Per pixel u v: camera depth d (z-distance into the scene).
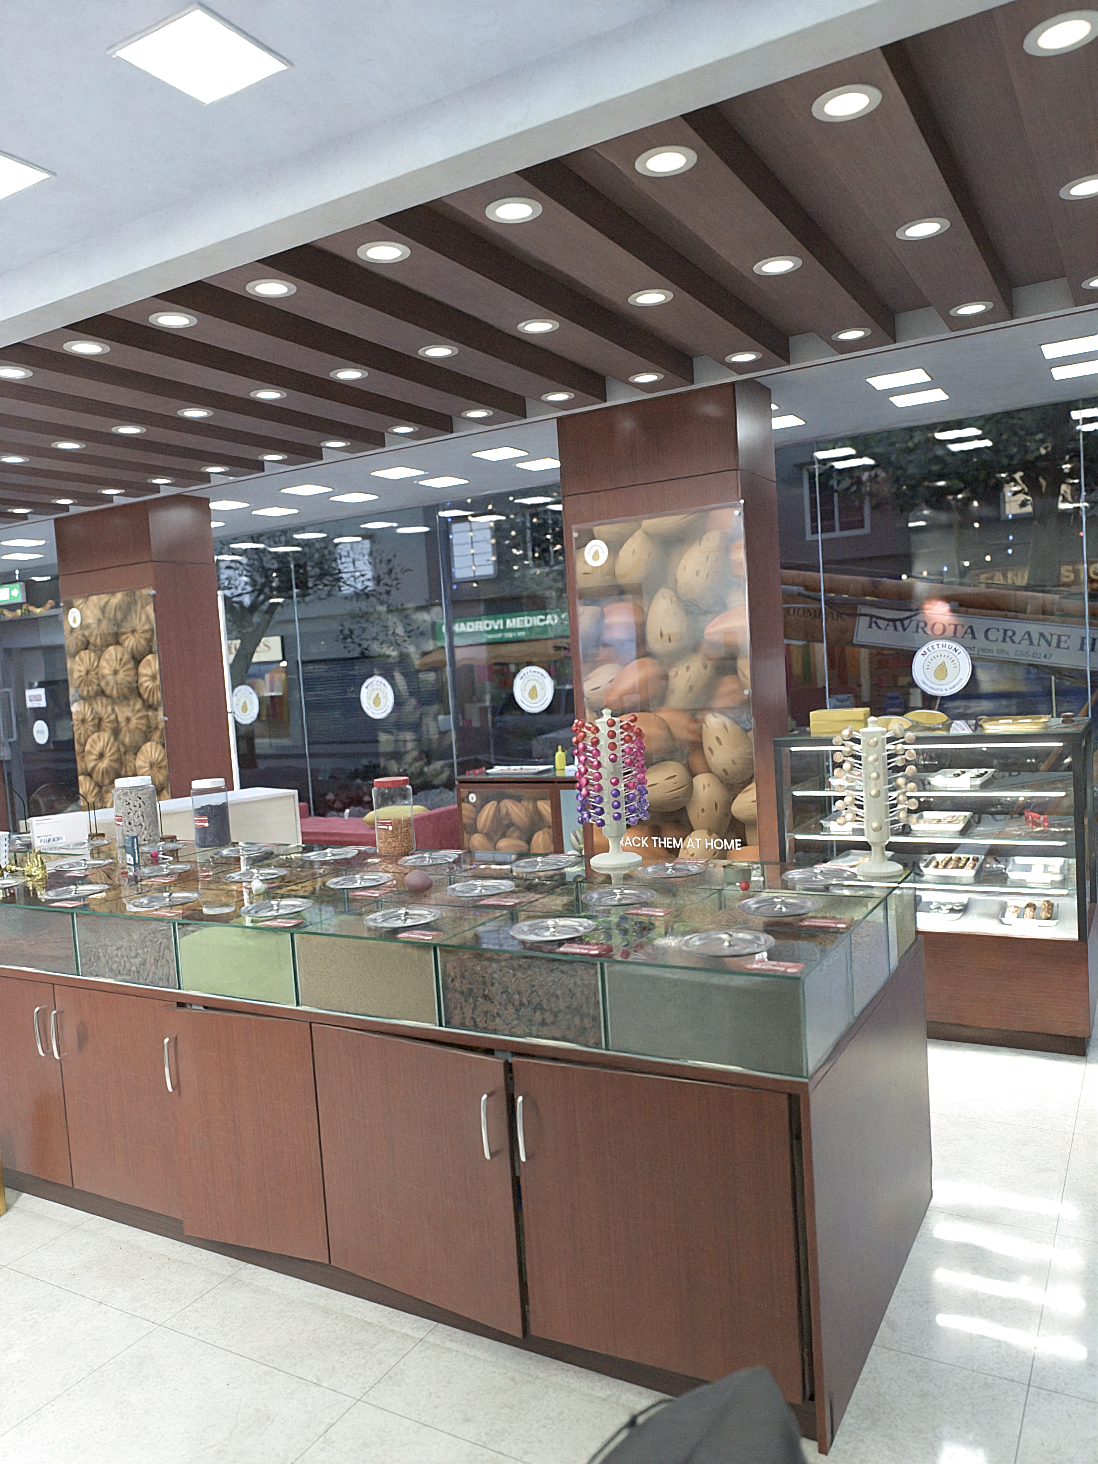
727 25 1.907
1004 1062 3.708
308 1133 2.542
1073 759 3.617
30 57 1.986
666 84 1.992
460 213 2.738
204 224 2.581
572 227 2.616
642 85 1.996
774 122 2.373
